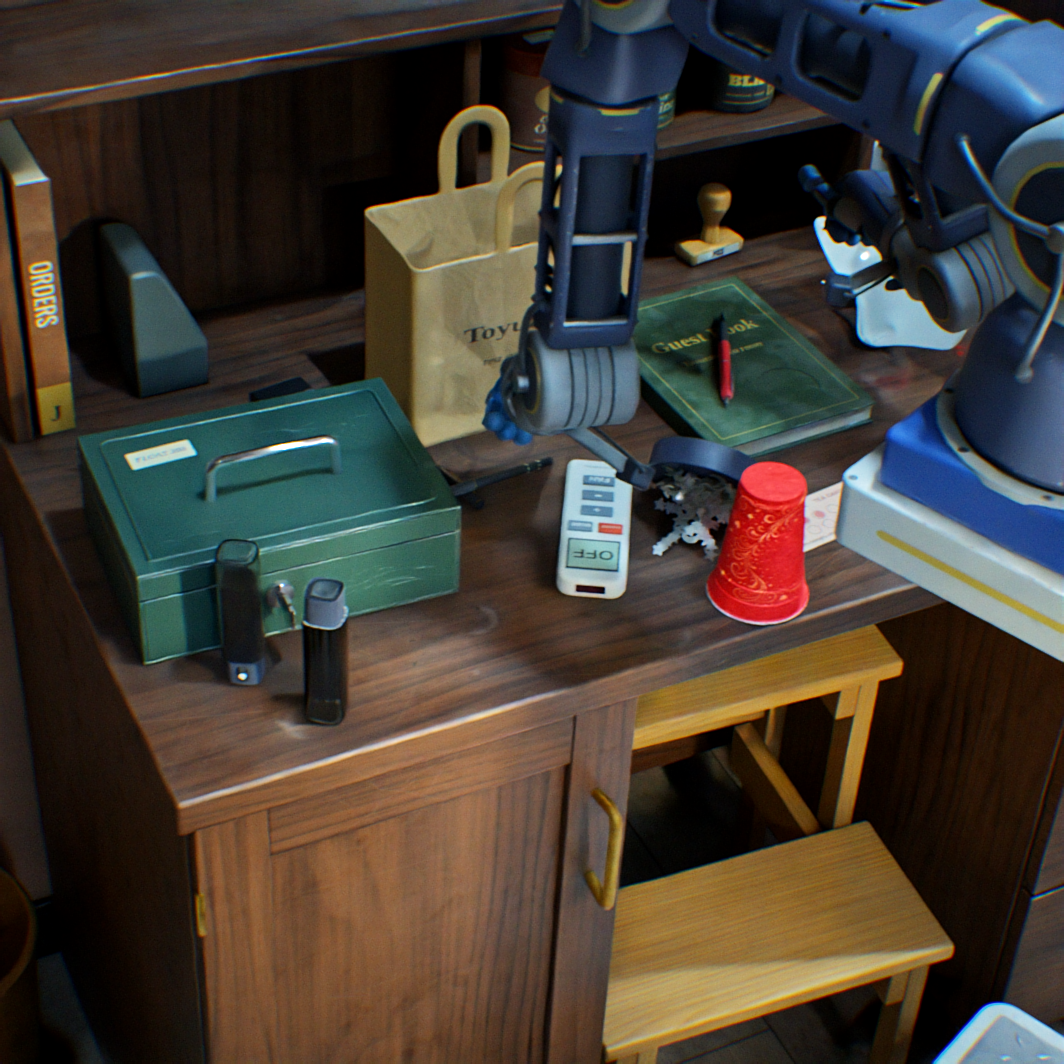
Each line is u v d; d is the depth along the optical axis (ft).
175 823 4.915
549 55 4.571
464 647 5.319
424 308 5.655
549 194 4.792
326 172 6.342
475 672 5.250
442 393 5.865
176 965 5.608
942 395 4.114
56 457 5.840
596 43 4.452
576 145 4.584
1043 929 7.045
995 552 3.966
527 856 5.627
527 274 5.761
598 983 6.076
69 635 5.881
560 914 5.800
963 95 3.767
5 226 5.468
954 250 5.270
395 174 6.456
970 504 3.972
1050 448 3.836
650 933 6.976
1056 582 3.906
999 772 6.867
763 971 6.875
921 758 7.292
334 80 6.169
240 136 6.140
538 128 6.172
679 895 7.109
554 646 5.338
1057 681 6.449
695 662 5.377
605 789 5.563
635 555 5.631
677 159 6.910
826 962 6.916
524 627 5.388
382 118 6.318
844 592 5.554
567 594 5.488
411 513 5.268
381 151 6.385
